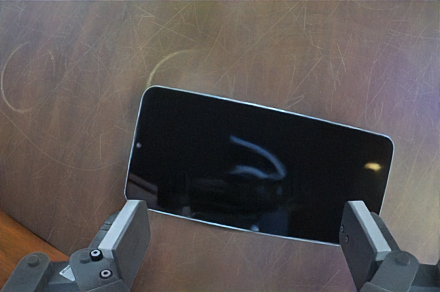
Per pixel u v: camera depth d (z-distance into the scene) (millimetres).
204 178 195
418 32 199
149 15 204
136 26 204
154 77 204
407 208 200
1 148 207
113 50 205
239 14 203
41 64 206
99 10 205
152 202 196
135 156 195
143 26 204
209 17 203
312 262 202
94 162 205
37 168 207
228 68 203
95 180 205
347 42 201
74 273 84
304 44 202
